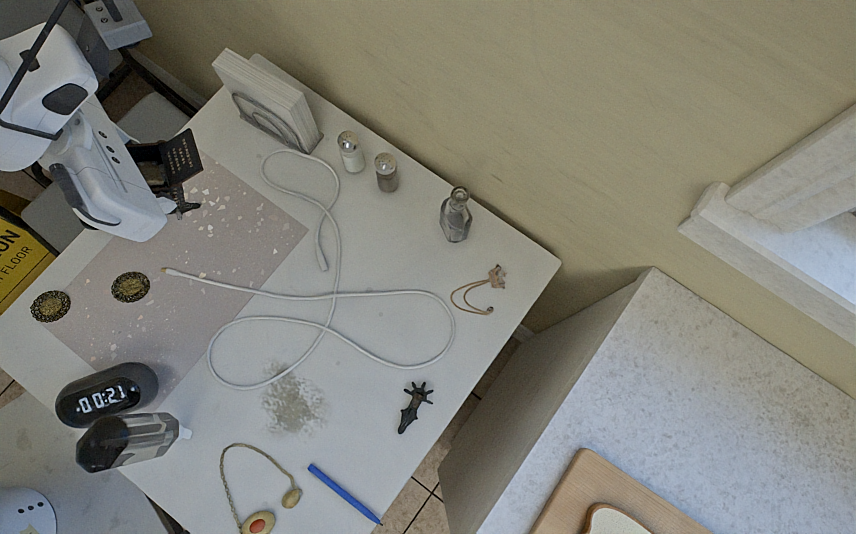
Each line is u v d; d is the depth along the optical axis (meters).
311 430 0.714
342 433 0.714
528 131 0.580
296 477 0.699
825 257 0.437
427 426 0.717
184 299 0.757
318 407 0.722
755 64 0.342
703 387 0.615
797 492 0.588
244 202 0.795
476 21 0.481
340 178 0.807
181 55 1.269
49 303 0.749
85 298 0.756
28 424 0.777
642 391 0.613
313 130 0.784
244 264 0.771
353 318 0.753
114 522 0.745
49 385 0.726
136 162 0.553
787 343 0.606
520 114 0.562
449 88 0.610
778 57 0.329
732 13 0.324
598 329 0.694
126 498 0.753
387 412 0.721
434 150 0.785
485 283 0.768
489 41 0.493
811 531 0.578
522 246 0.782
